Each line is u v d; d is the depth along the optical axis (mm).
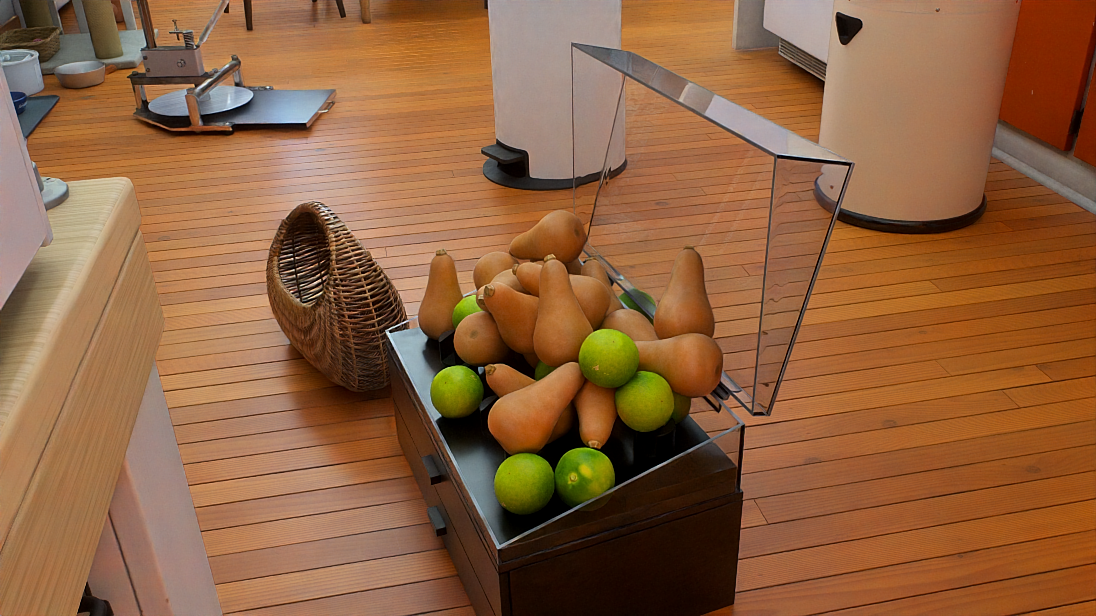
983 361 1552
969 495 1270
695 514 1023
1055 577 1138
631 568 1022
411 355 1266
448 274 1256
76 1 3688
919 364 1550
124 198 605
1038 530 1208
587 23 2102
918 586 1131
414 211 2155
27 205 472
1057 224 2003
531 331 1094
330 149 2534
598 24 2119
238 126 2728
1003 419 1414
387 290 1453
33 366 425
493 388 1042
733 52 3295
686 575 1061
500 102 2245
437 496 1192
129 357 578
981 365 1542
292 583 1163
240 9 4148
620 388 1010
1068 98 2084
